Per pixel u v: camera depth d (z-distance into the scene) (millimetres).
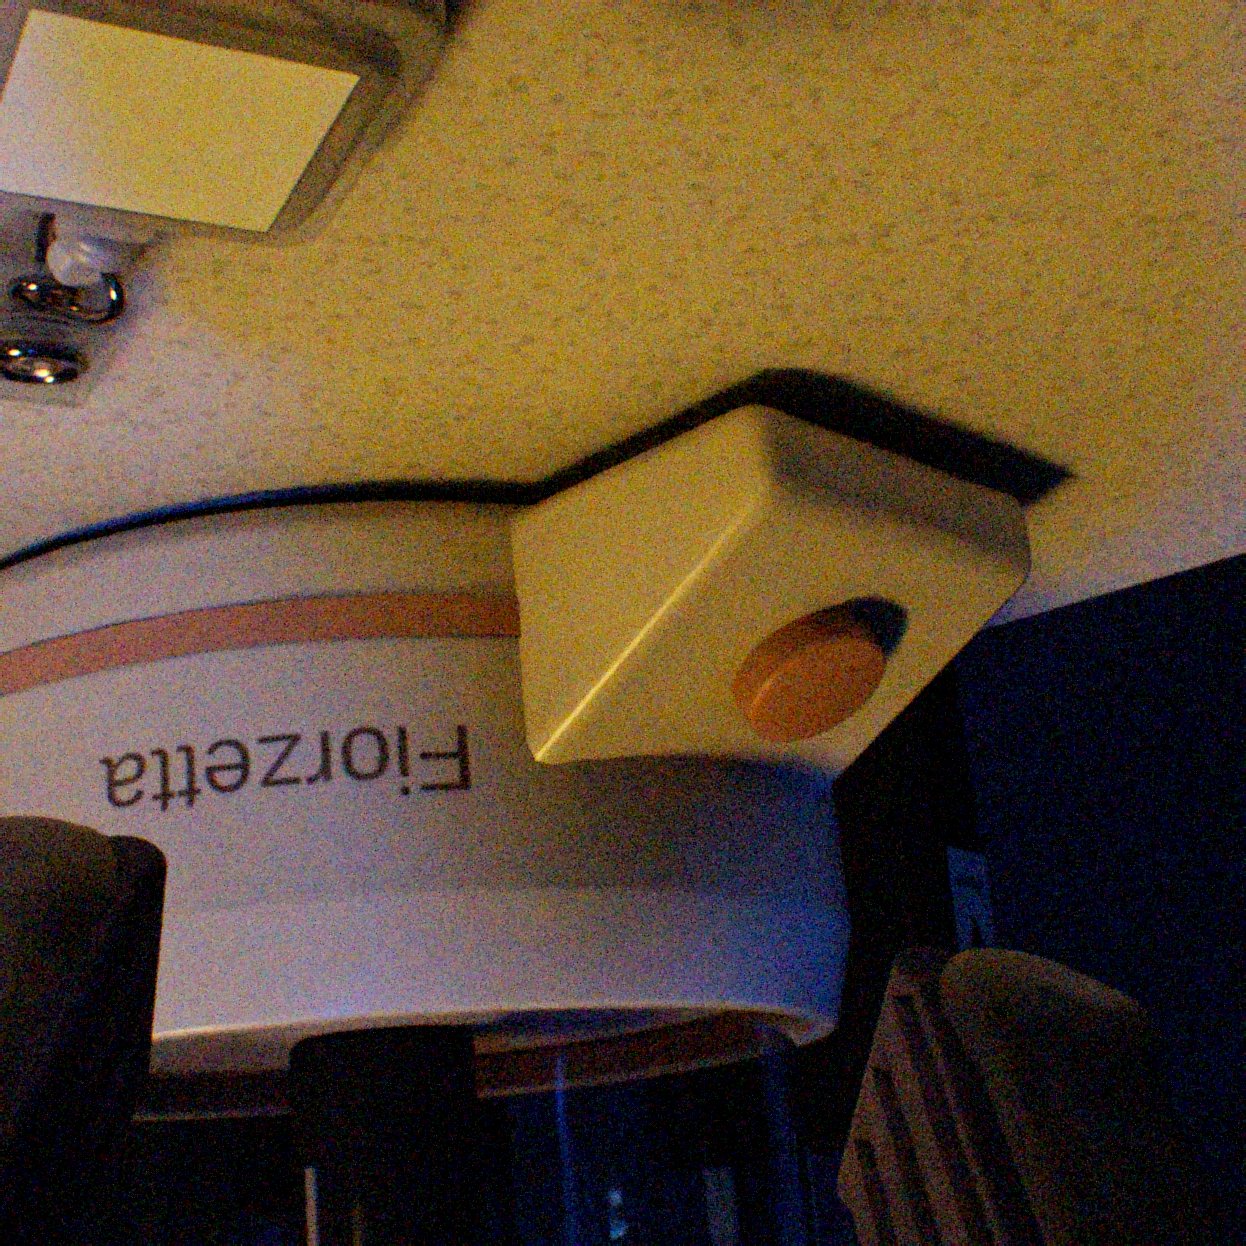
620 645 218
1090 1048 89
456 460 230
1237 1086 1024
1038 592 300
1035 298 203
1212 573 1208
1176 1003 992
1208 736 1128
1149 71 163
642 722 227
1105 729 1014
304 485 233
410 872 217
